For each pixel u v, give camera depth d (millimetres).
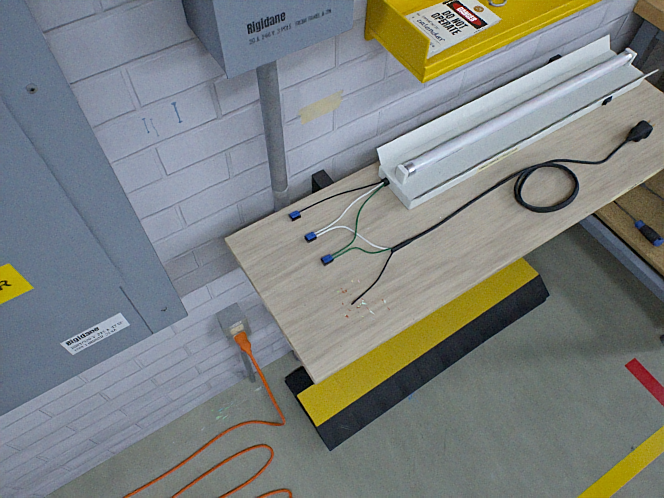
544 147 1069
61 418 1232
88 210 602
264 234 957
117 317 790
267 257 932
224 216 1002
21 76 449
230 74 613
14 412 1103
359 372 1615
